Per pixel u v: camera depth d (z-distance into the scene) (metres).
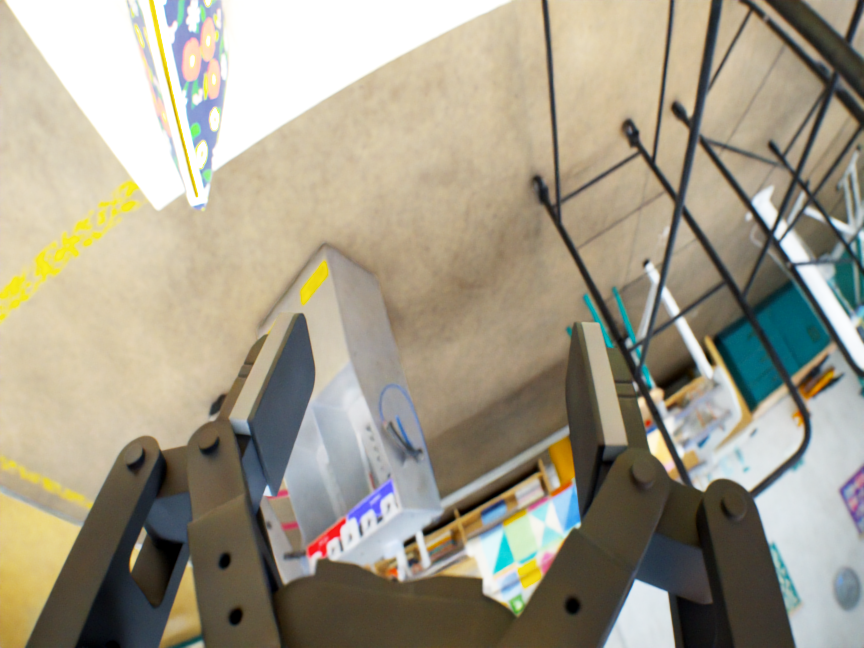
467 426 3.374
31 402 1.586
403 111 1.460
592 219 2.252
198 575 0.069
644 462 0.084
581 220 2.223
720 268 1.544
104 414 1.819
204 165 0.323
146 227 1.349
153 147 0.413
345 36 0.423
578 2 1.401
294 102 0.448
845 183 3.200
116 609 0.076
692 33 1.647
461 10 0.447
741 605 0.063
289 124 1.335
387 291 2.029
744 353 4.314
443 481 4.001
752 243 3.329
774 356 1.350
